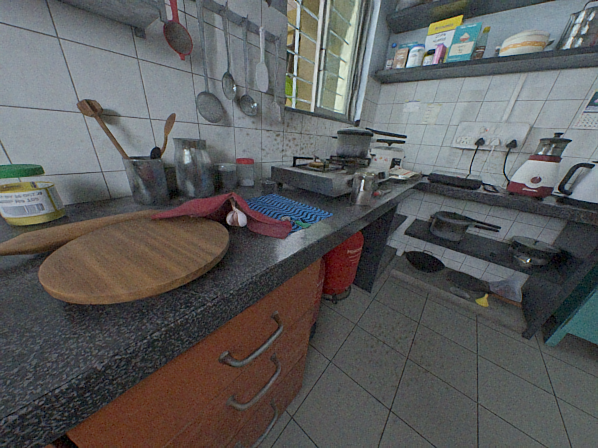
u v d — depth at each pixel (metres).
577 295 1.090
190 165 0.609
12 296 0.248
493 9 1.167
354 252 1.164
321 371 0.954
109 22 0.483
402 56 1.420
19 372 0.174
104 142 0.546
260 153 0.963
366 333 1.163
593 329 1.022
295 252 0.394
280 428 0.755
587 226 1.048
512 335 1.219
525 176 1.065
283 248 0.405
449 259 1.725
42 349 0.194
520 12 1.137
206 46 0.653
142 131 0.601
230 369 0.385
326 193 0.713
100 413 0.220
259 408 0.555
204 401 0.356
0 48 0.388
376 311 1.321
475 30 1.143
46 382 0.170
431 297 1.482
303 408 0.817
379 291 1.501
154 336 0.218
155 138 0.631
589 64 1.015
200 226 0.380
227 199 0.449
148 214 0.427
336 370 0.963
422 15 1.284
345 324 1.210
